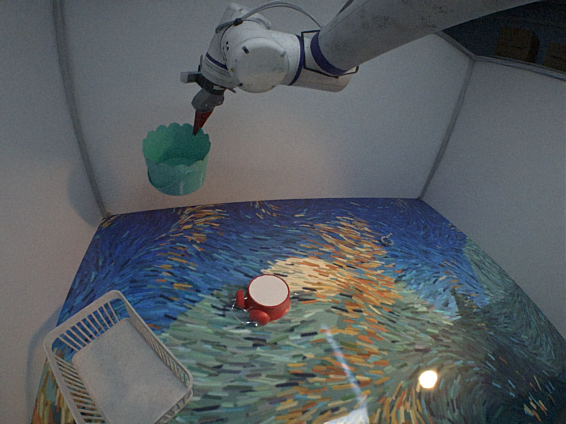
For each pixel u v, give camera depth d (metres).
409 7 0.127
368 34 0.191
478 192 0.874
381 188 1.155
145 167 0.797
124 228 0.817
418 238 0.908
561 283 0.482
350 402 0.405
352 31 0.202
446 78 0.743
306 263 0.733
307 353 0.495
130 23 0.446
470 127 0.827
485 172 0.811
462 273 0.740
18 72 0.285
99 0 0.361
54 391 0.346
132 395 0.381
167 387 0.407
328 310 0.593
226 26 0.298
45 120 0.434
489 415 0.328
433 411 0.367
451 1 0.094
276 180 0.986
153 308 0.559
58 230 0.536
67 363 0.365
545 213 0.542
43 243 0.461
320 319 0.570
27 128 0.367
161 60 0.559
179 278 0.647
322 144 0.909
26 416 0.272
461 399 0.376
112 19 0.418
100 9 0.382
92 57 0.478
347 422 0.372
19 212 0.369
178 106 0.681
